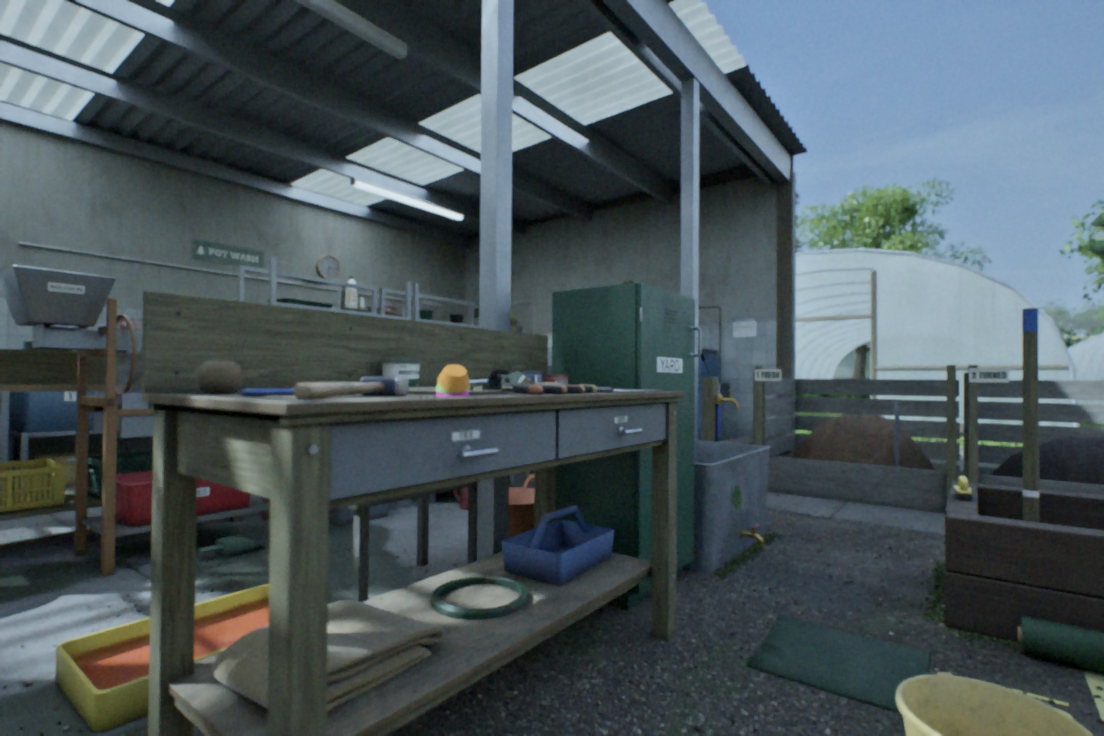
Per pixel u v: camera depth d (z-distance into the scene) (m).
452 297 8.198
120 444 5.000
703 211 6.109
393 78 4.128
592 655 1.743
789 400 5.270
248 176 5.807
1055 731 1.042
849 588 2.344
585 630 1.930
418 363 1.586
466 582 1.700
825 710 1.471
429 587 1.682
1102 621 1.737
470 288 8.325
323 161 5.293
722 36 3.709
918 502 3.793
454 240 8.117
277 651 0.843
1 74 4.015
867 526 3.357
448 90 4.328
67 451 4.707
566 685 1.582
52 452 4.630
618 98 4.495
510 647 1.319
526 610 1.520
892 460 4.147
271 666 0.853
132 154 5.022
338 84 4.252
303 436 0.842
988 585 1.908
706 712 1.458
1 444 3.900
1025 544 1.852
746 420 5.785
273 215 6.099
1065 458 3.607
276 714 0.842
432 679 1.167
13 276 2.244
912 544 2.979
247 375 1.335
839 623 2.003
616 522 2.127
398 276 7.427
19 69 3.991
